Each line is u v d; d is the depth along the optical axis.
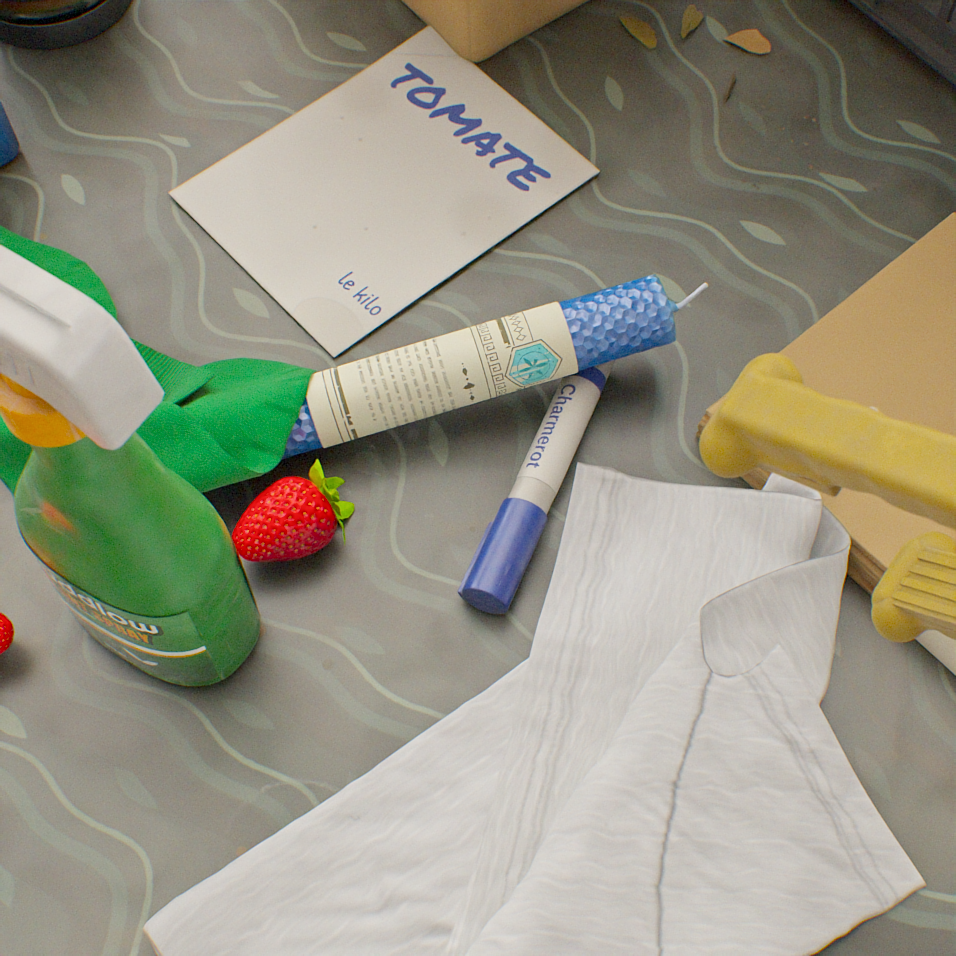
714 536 0.605
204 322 0.674
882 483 0.368
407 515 0.624
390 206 0.701
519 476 0.614
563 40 0.755
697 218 0.698
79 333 0.406
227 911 0.535
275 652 0.595
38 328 0.404
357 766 0.572
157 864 0.555
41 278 0.411
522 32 0.749
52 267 0.680
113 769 0.573
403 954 0.532
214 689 0.588
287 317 0.674
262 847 0.545
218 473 0.598
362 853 0.549
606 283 0.681
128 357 0.418
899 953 0.533
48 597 0.609
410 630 0.599
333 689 0.587
